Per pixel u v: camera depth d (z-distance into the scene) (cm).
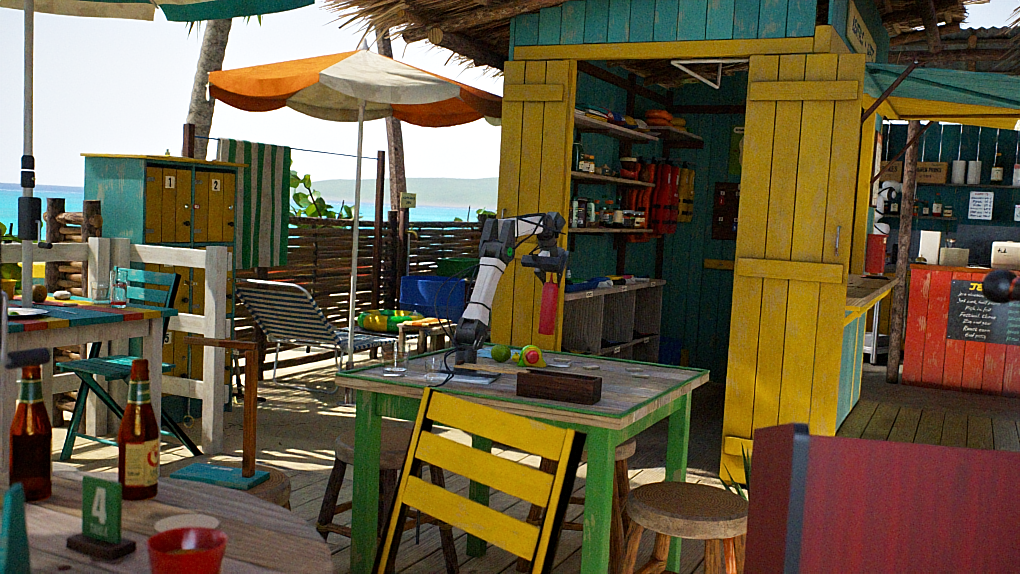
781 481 111.4
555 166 461.8
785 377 418.3
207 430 442.9
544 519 156.4
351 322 561.9
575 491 415.8
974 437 565.6
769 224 418.0
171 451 444.9
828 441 103.2
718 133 692.4
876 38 566.9
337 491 304.0
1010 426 603.9
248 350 247.2
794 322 415.3
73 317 349.4
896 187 861.7
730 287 694.9
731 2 424.7
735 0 424.2
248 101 587.3
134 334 378.1
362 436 263.1
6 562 92.2
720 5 427.0
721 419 579.3
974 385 720.6
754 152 419.4
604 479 231.9
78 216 461.3
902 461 102.1
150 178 465.9
